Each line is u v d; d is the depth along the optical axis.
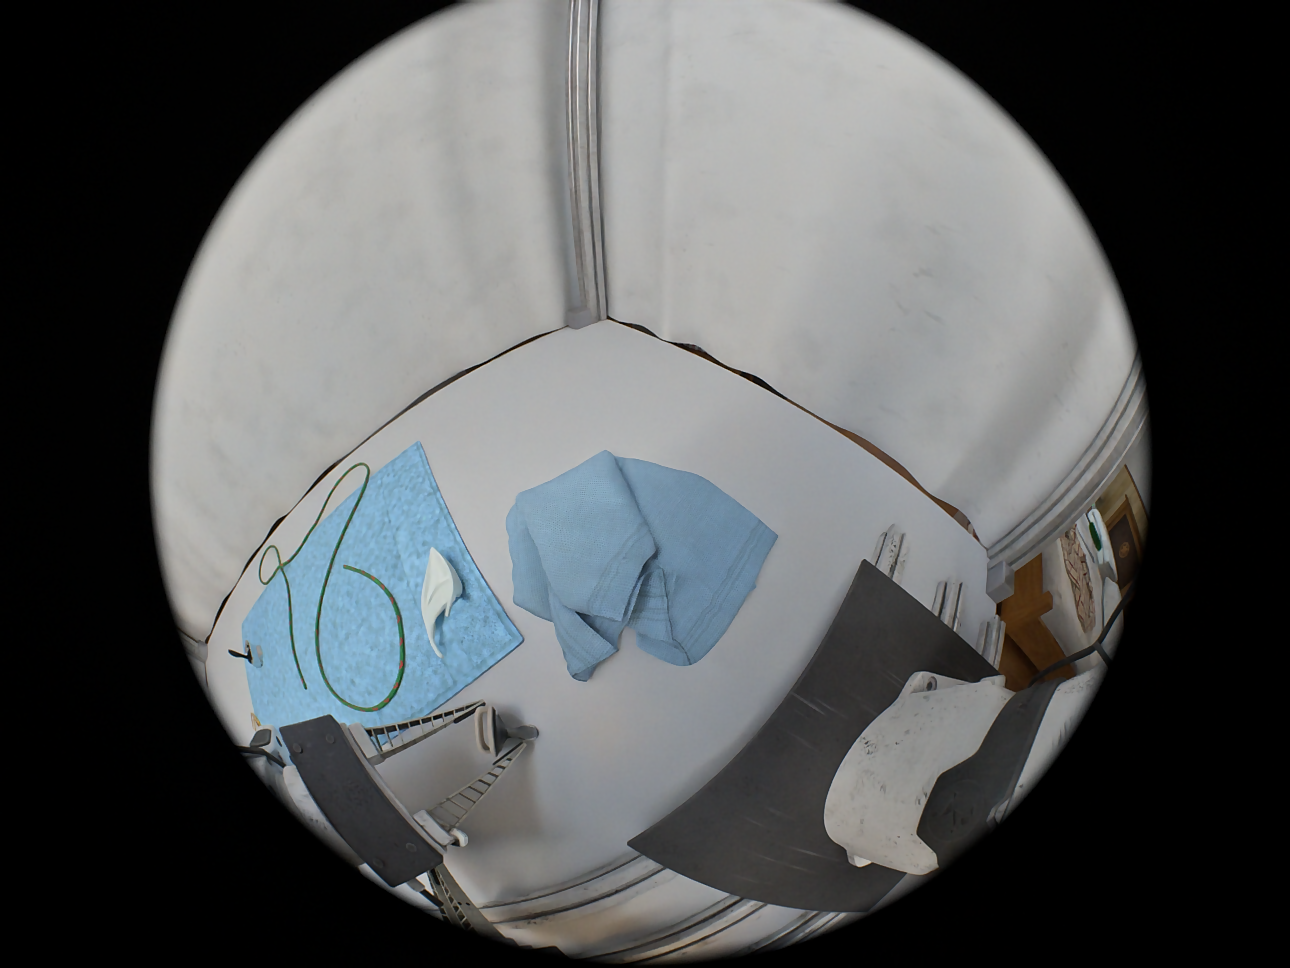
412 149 0.134
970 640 0.146
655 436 0.346
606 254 0.488
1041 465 0.120
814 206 0.210
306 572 0.183
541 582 0.212
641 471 0.279
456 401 0.405
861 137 0.102
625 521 0.227
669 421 0.364
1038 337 0.077
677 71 0.128
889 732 0.088
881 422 0.317
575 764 0.131
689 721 0.158
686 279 0.412
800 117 0.128
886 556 0.206
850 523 0.265
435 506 0.272
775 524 0.268
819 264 0.254
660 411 0.376
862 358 0.282
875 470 0.312
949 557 0.220
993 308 0.119
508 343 0.508
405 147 0.123
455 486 0.295
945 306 0.169
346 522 0.239
